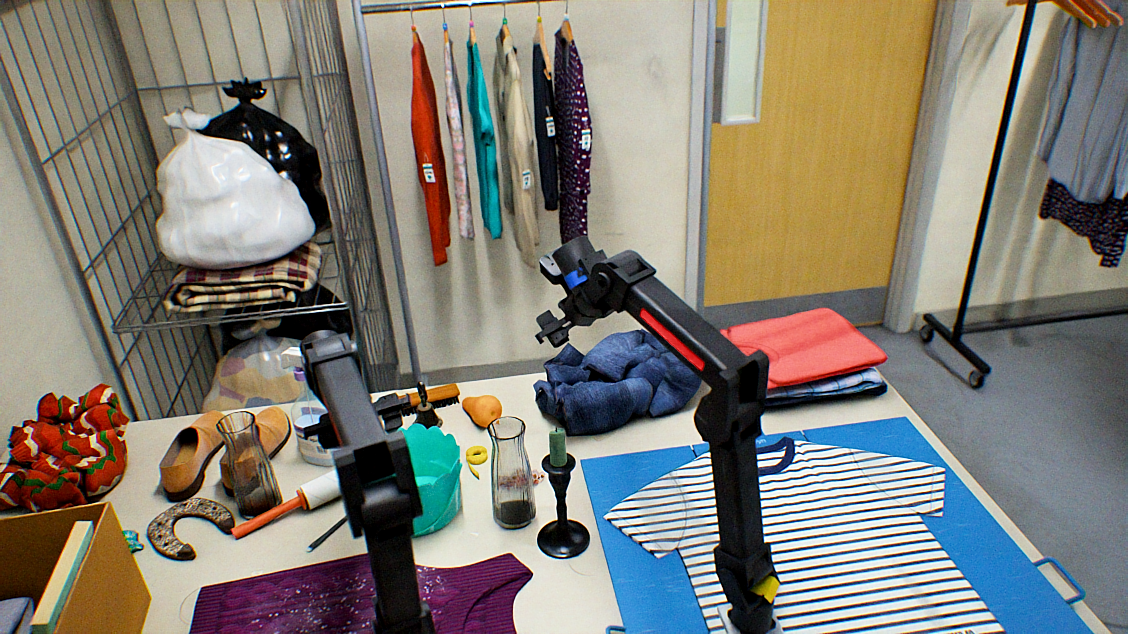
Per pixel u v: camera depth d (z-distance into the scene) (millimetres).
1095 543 2539
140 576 1362
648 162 3099
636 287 1148
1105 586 2394
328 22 2692
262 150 2528
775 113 3158
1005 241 3519
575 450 1689
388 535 1001
